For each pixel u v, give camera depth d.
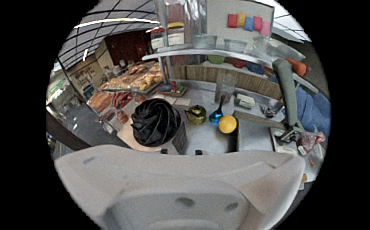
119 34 2.118
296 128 0.159
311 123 0.269
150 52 4.446
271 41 1.894
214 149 0.267
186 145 0.286
